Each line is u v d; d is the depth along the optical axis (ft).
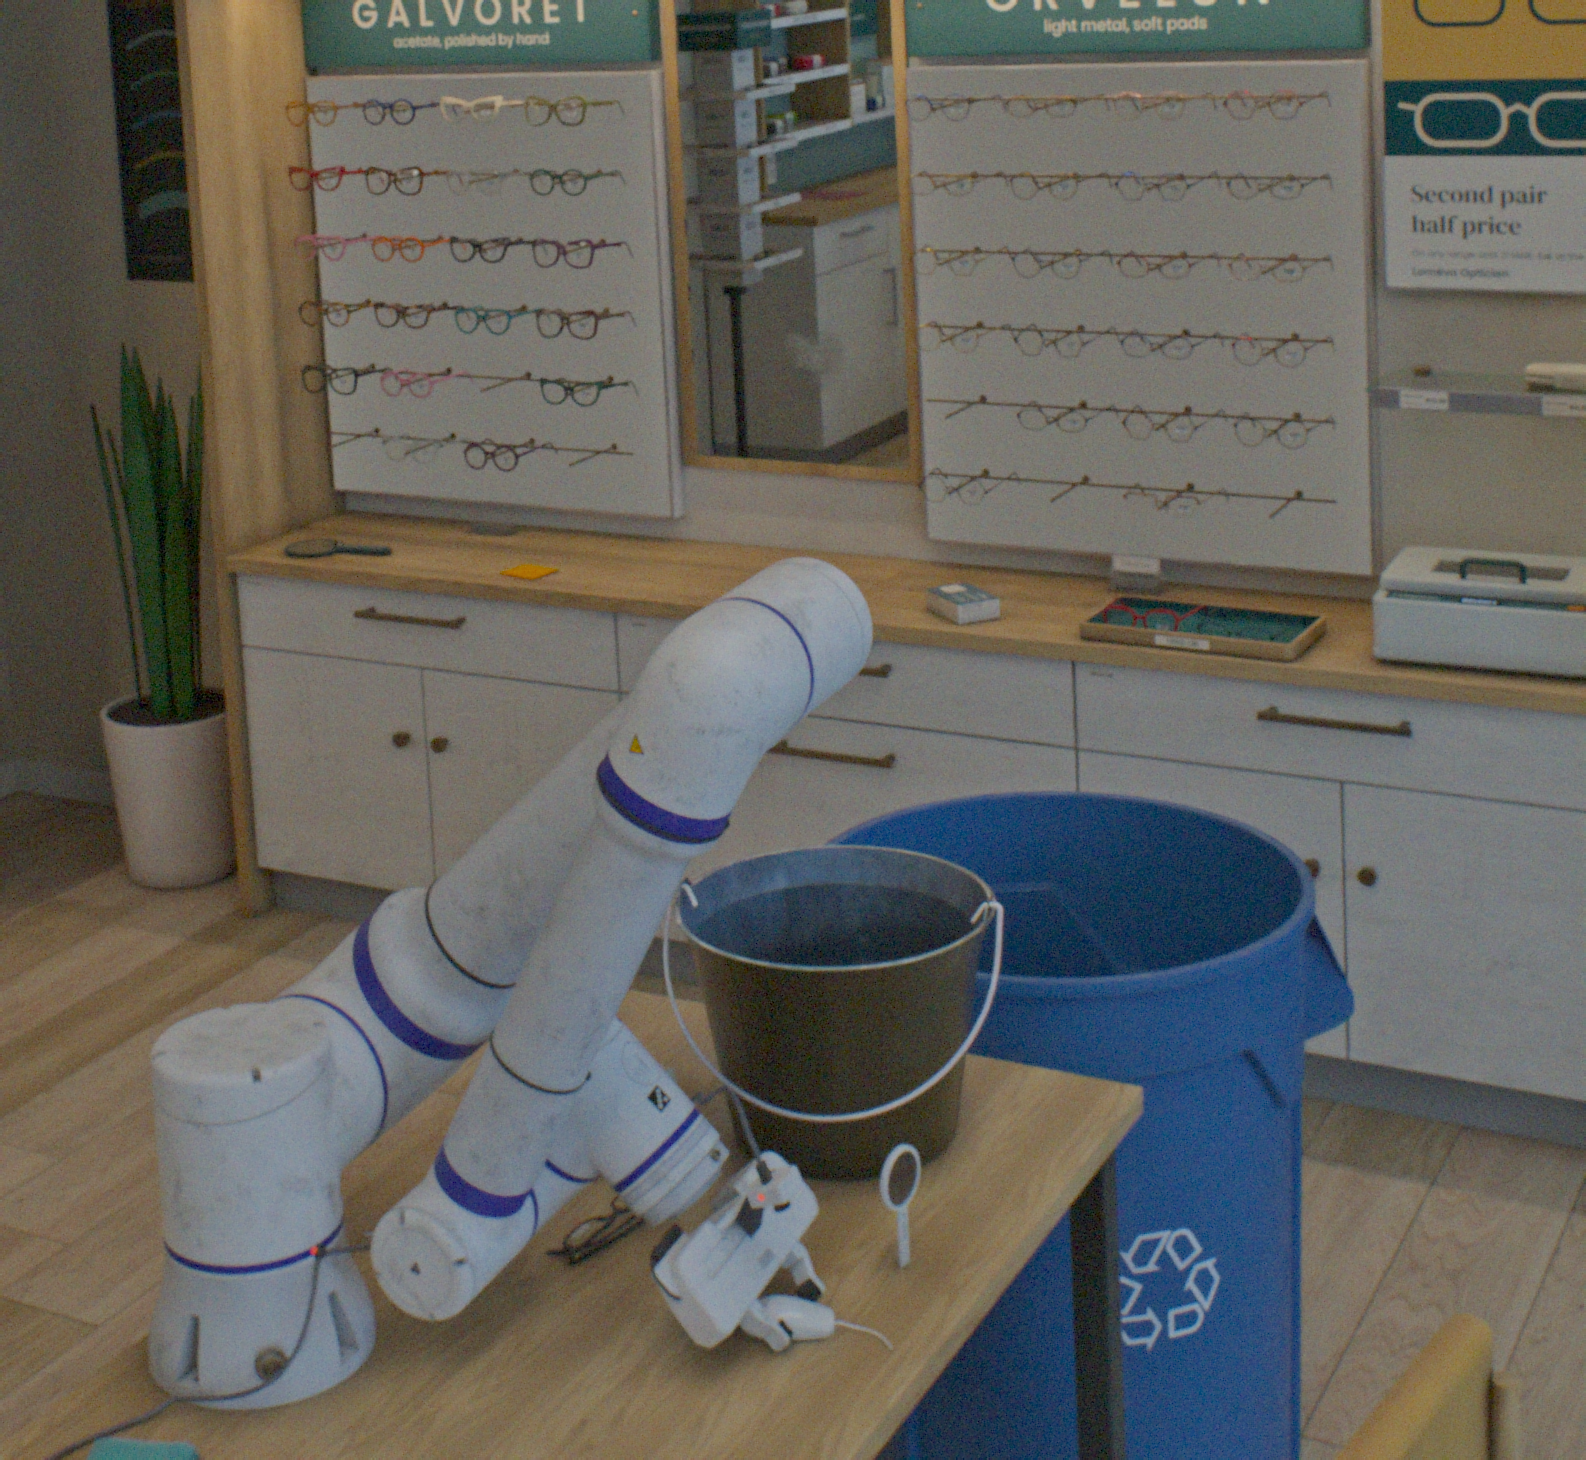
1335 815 13.571
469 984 7.688
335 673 16.812
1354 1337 11.728
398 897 7.935
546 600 15.789
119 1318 12.462
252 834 17.322
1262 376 14.597
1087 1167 8.459
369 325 17.687
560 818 7.446
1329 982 10.685
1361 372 14.313
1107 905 11.481
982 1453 10.041
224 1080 7.254
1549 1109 13.378
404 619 16.294
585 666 15.825
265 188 17.366
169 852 17.863
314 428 17.860
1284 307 14.485
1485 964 13.271
